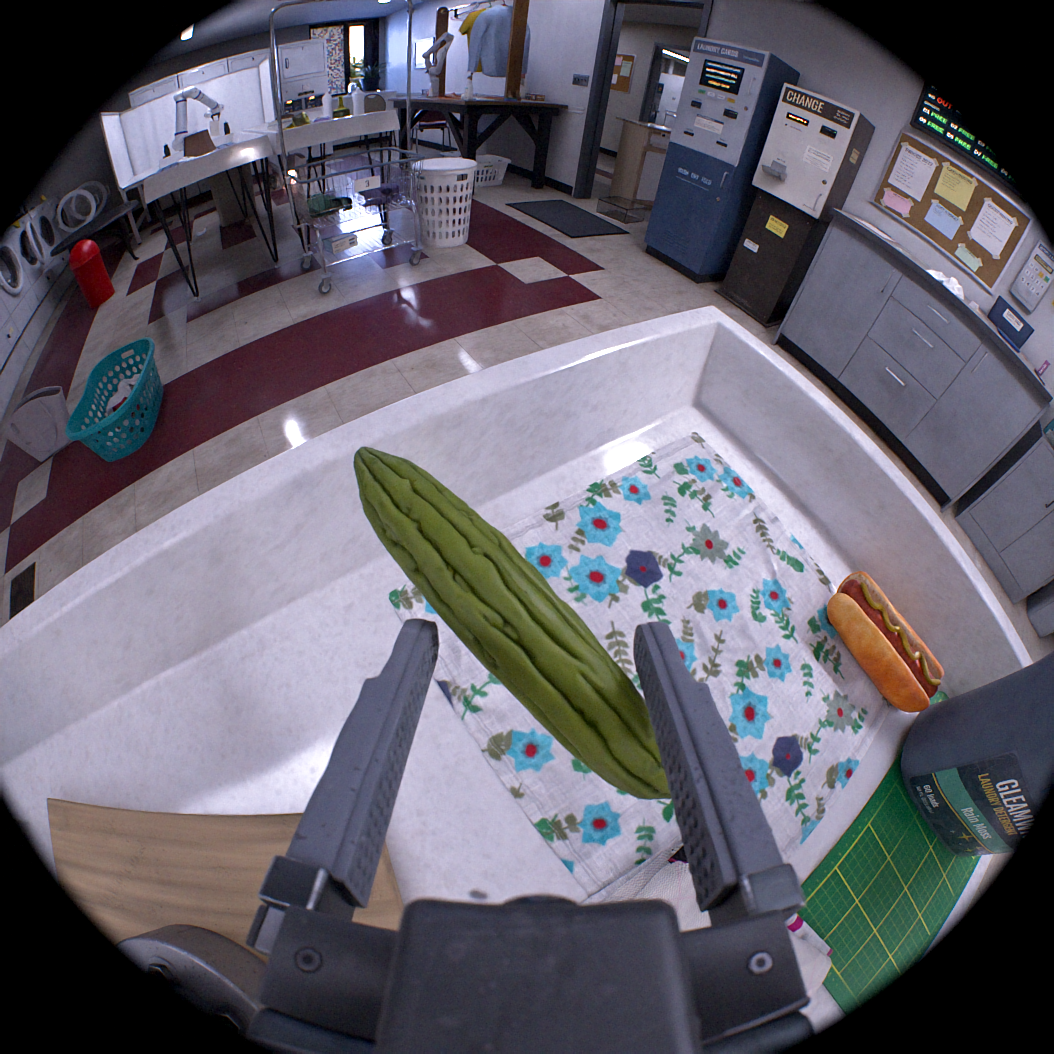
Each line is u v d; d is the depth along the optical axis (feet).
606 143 16.789
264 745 0.772
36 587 3.089
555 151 10.349
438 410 0.999
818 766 0.829
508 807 0.774
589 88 7.924
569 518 1.177
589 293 7.126
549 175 11.169
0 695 0.482
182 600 0.790
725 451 1.393
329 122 5.201
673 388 1.417
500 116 8.520
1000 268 3.250
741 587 1.105
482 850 0.716
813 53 3.493
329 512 0.938
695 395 1.500
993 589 4.458
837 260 5.060
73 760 0.601
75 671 0.641
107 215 6.972
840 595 0.979
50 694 0.596
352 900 0.200
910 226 4.367
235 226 9.127
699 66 4.621
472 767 0.815
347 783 0.260
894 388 5.270
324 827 0.221
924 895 0.548
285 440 4.666
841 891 0.619
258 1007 0.308
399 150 5.927
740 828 0.219
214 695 0.810
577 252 8.211
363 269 7.158
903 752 0.791
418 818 0.741
